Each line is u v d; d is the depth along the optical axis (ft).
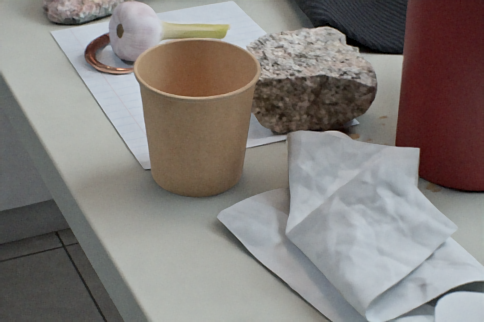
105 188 1.973
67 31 2.475
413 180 1.886
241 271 1.786
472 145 1.930
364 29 2.447
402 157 1.902
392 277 1.660
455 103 1.902
